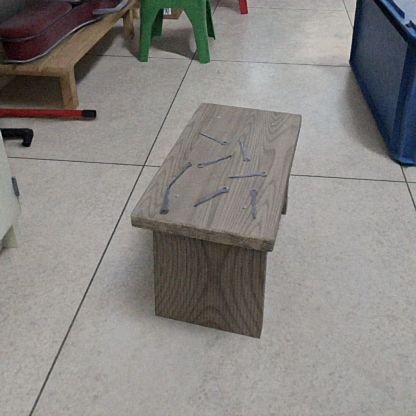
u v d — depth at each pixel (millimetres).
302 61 1614
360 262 836
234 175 709
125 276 803
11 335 705
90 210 947
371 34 1356
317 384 645
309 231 902
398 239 885
